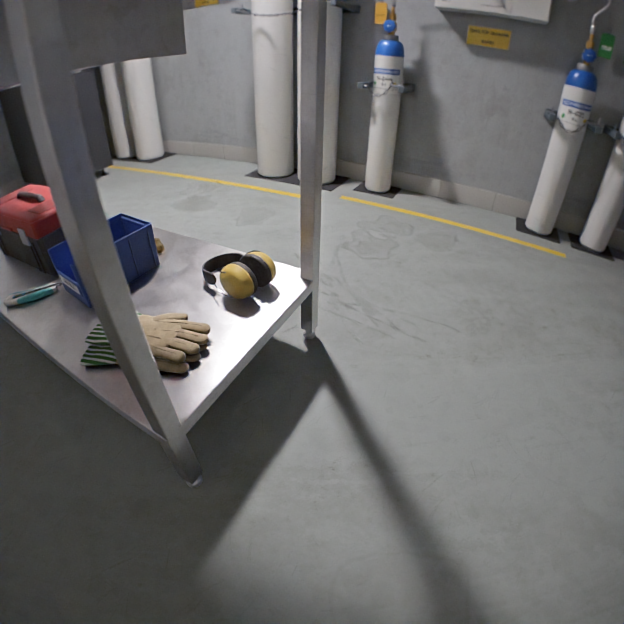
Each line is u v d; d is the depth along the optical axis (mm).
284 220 1605
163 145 2626
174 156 2551
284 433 770
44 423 750
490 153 1626
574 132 1241
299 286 858
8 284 870
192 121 2376
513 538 568
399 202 1802
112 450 714
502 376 893
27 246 870
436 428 776
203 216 1649
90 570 511
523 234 1572
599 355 943
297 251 1386
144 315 721
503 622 452
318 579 534
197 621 468
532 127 1454
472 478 675
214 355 679
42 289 823
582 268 1348
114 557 537
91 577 502
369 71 1673
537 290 1208
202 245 1016
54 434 730
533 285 1233
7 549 508
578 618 431
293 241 1449
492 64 1382
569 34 1139
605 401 807
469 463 703
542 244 1502
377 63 1494
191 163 2373
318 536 595
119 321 384
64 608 449
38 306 791
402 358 949
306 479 686
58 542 541
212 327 741
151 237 873
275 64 1652
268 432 772
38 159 1873
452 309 1115
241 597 506
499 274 1285
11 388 824
